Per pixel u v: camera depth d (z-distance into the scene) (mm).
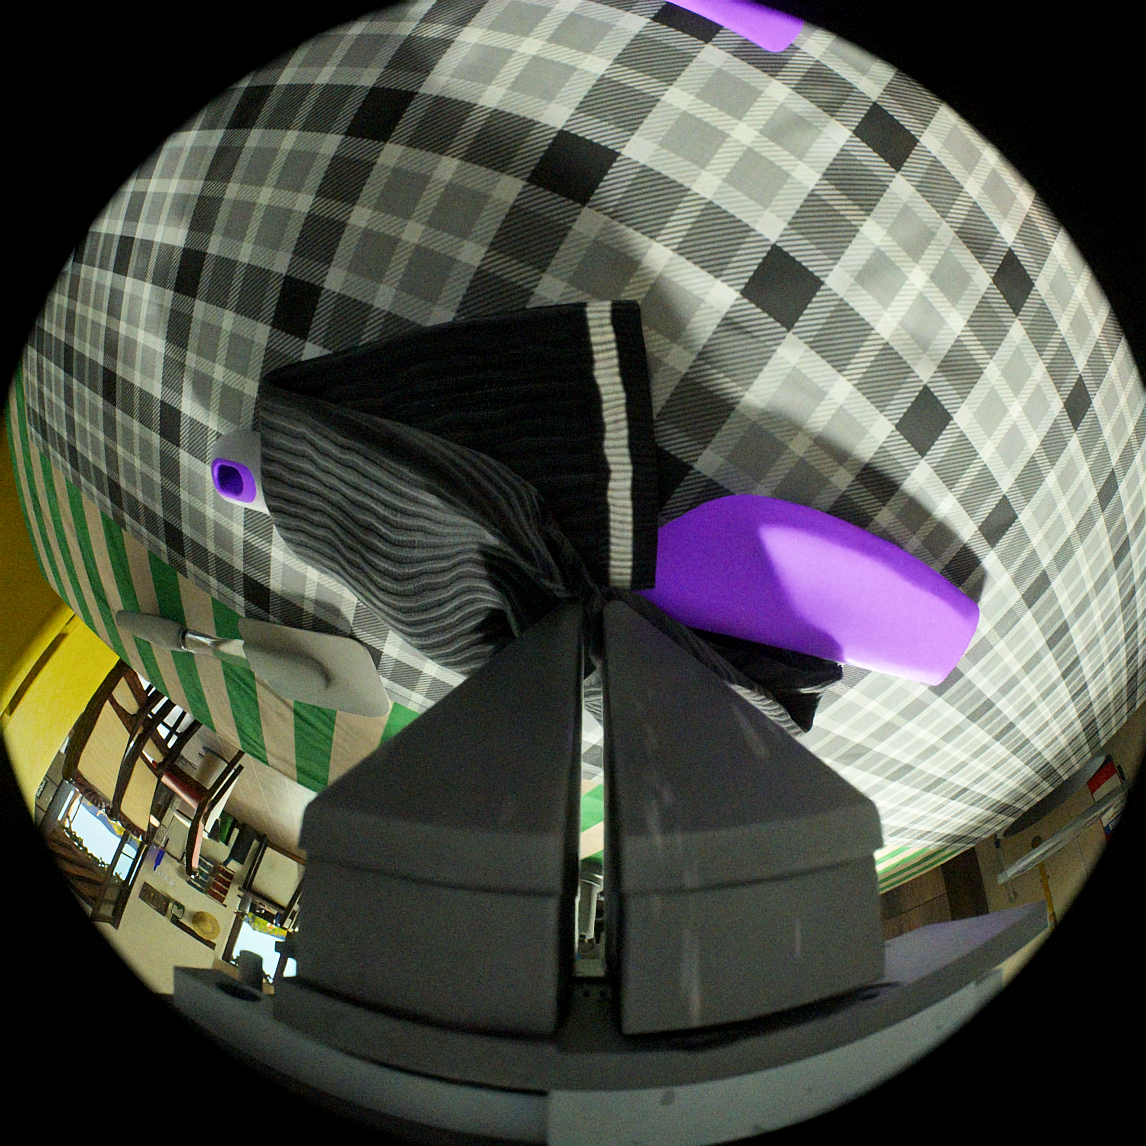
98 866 3240
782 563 137
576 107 72
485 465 102
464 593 132
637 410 119
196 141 60
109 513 170
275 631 191
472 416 121
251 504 131
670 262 98
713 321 106
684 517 133
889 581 137
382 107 70
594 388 117
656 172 83
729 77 60
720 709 57
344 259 101
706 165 80
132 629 207
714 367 114
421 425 121
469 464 97
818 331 103
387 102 69
